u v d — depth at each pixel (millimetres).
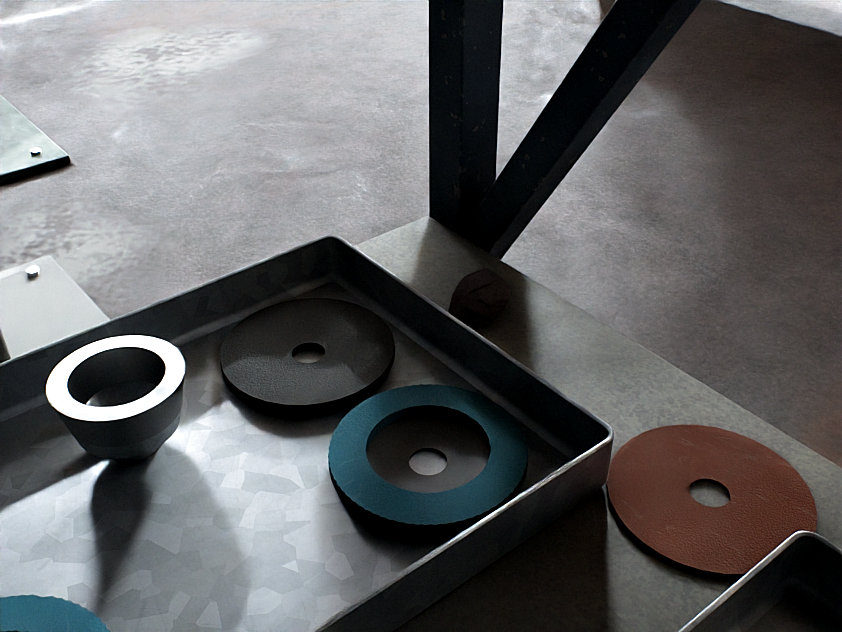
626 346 639
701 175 1485
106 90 1776
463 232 766
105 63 1889
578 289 1227
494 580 481
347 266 685
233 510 515
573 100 612
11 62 1895
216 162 1530
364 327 634
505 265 723
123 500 522
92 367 546
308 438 561
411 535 500
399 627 459
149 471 540
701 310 1187
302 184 1467
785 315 1177
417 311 630
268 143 1586
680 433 567
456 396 572
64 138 1605
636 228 1352
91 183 1472
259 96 1750
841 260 1280
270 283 669
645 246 1312
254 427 570
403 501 502
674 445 558
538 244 1318
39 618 443
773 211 1390
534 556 494
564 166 667
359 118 1668
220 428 569
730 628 448
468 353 600
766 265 1271
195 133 1620
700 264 1274
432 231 765
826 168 1502
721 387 1065
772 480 535
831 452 979
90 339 594
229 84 1797
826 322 1165
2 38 2009
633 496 524
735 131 1616
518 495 523
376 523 500
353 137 1604
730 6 2161
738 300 1204
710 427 571
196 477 536
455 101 703
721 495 528
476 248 743
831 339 1137
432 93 721
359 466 523
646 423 577
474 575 484
